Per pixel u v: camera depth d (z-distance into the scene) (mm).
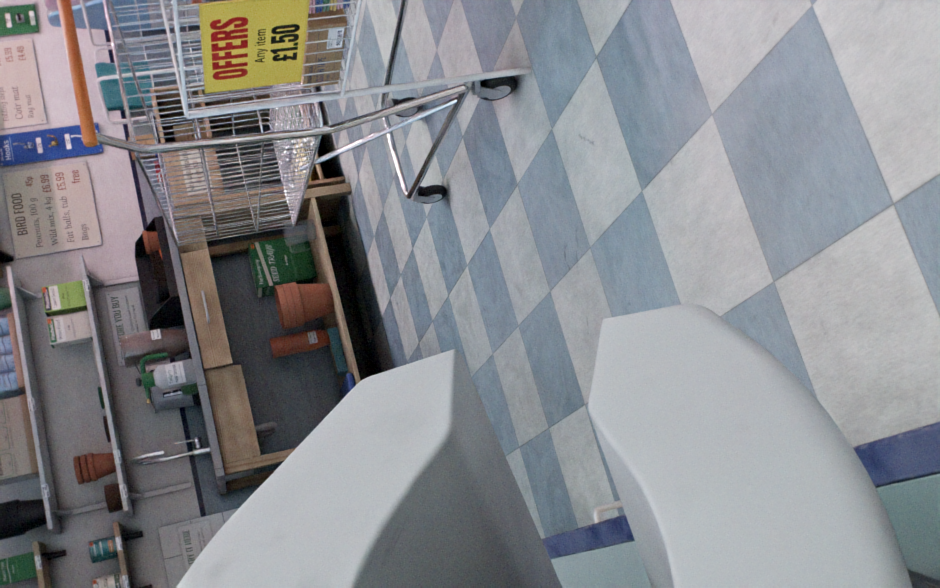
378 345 4727
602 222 2065
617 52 1856
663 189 1791
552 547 929
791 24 1360
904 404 1292
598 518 1314
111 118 5080
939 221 1172
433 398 120
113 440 4371
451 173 3031
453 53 2786
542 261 2440
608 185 2004
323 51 1952
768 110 1447
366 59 3811
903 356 1276
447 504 109
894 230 1247
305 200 4571
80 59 2091
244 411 4191
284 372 4863
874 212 1275
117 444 4418
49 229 4825
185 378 4243
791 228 1450
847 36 1259
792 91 1386
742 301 1613
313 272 4853
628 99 1851
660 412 100
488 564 117
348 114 4341
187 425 4684
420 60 3113
